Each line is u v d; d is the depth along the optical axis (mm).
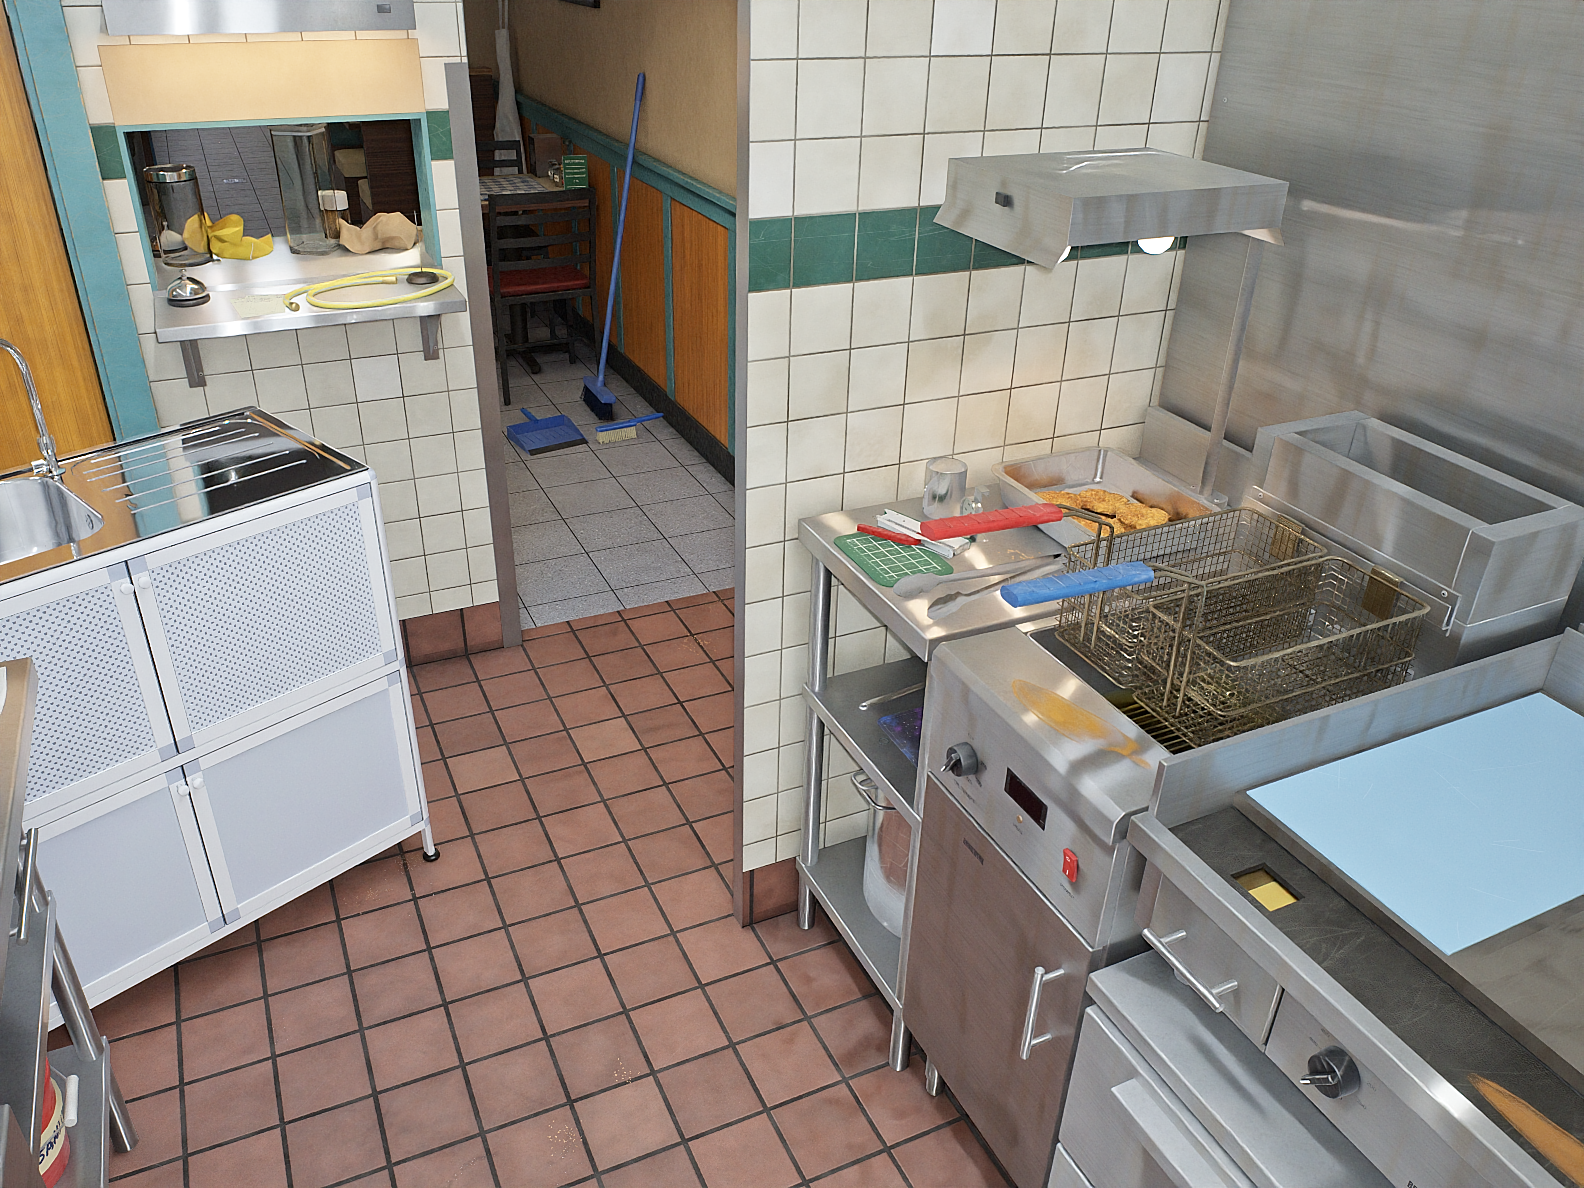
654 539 3960
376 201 6345
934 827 1799
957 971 1820
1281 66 1875
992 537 1977
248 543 2032
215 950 2359
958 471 2046
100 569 1858
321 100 2557
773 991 2309
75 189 2422
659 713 3102
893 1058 2147
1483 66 1583
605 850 2644
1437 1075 1045
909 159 1832
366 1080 2107
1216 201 1636
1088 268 2070
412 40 2580
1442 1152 1080
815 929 2454
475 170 2752
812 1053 2185
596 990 2300
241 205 8194
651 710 3113
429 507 3077
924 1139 2035
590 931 2433
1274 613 1643
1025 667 1637
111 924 2087
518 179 5268
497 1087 2103
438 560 3154
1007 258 1990
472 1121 2042
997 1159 2004
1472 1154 1000
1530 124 1542
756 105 1692
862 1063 2168
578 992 2294
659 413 4750
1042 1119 1669
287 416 2823
